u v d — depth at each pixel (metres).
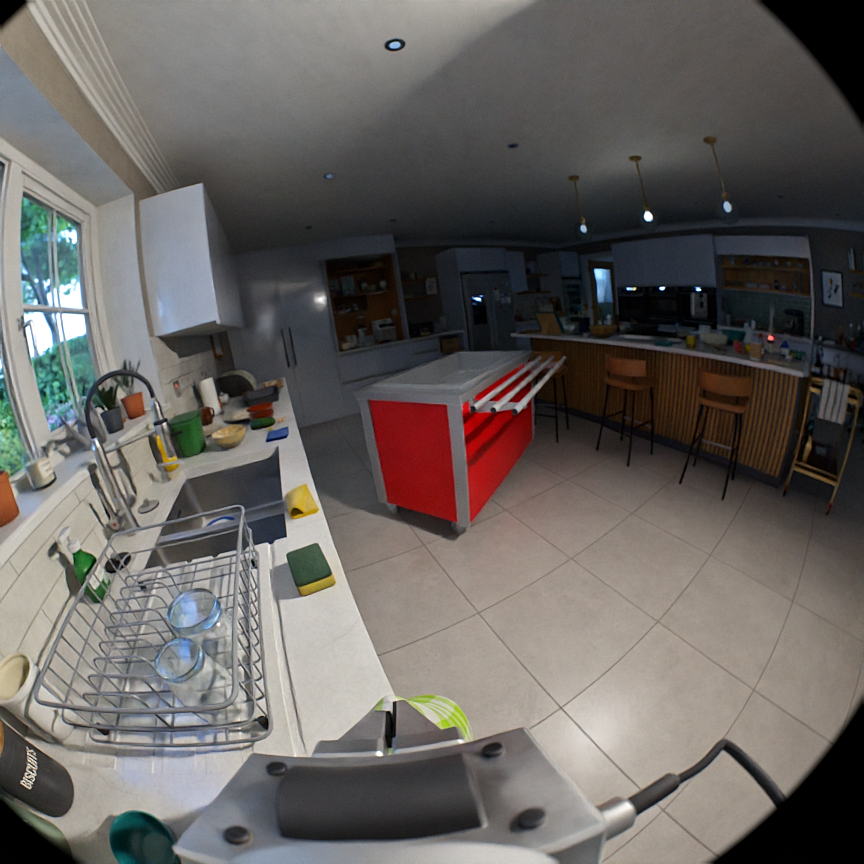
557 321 3.008
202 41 0.491
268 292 3.849
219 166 1.457
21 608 0.240
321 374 4.346
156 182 1.275
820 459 0.965
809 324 1.660
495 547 1.718
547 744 0.639
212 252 1.431
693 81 0.553
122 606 0.422
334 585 0.496
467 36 0.696
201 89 0.750
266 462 1.193
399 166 2.046
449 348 5.009
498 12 0.535
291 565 0.509
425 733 0.074
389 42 0.731
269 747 0.224
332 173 1.993
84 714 0.185
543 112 1.254
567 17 0.482
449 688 0.961
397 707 0.106
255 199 2.131
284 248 3.802
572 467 2.353
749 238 2.150
